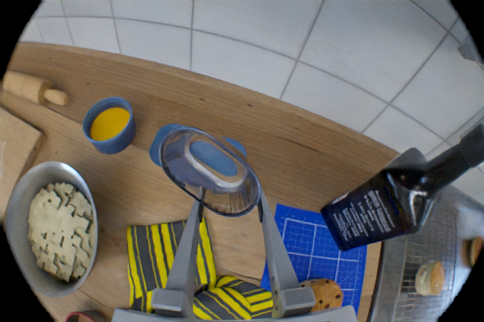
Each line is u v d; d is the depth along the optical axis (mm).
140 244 260
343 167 392
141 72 344
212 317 231
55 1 232
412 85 234
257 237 309
